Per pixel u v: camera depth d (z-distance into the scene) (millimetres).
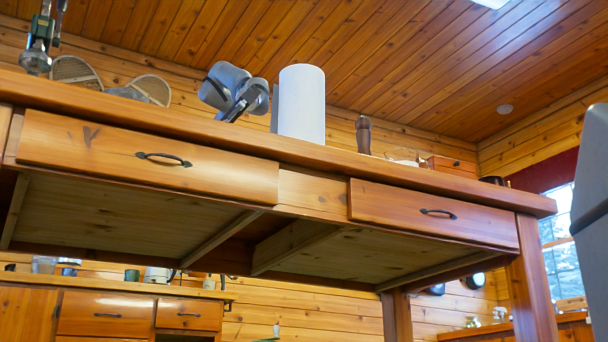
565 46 4352
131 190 1532
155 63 4473
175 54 4458
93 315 3140
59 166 1344
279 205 1588
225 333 4006
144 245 2001
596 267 1300
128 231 1857
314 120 1727
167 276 3491
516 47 4350
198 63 4553
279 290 4298
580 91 4863
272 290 4273
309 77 1777
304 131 1701
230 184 1519
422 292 4886
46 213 1700
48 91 1352
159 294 3348
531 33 4201
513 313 1924
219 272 2232
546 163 4910
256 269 2236
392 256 2107
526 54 4430
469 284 5102
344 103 5090
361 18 4036
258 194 1547
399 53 4408
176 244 1990
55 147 1351
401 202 1762
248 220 1665
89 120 1428
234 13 4001
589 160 1327
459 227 1833
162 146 1470
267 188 1566
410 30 4157
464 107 5148
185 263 2113
